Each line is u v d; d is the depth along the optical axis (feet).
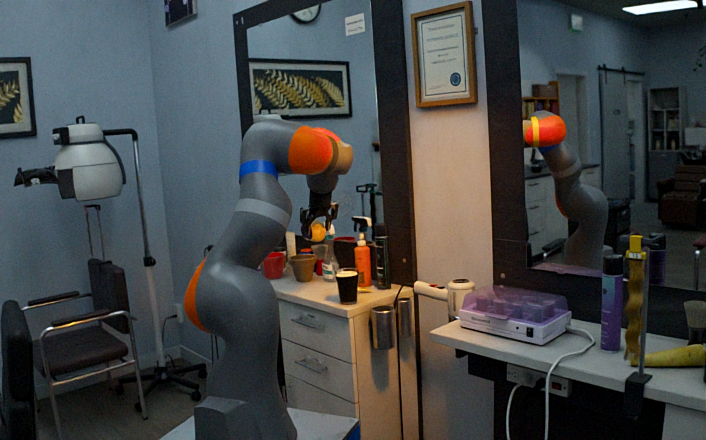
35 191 10.529
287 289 7.350
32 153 10.442
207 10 9.903
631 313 3.811
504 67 5.644
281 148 4.647
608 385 4.135
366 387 6.602
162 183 12.250
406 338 7.008
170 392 10.944
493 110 5.822
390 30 6.699
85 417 9.942
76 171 9.196
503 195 5.885
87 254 11.290
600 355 4.535
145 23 11.749
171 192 11.969
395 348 6.887
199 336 11.976
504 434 6.277
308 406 7.226
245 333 4.108
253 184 4.537
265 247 4.514
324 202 6.301
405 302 6.679
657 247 3.824
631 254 3.772
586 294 5.327
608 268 4.475
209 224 10.895
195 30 10.310
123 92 11.563
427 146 6.668
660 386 3.863
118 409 10.254
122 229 11.756
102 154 9.504
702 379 3.871
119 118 11.551
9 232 10.246
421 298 7.083
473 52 5.943
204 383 11.313
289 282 7.699
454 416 6.935
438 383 7.064
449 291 6.006
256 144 4.688
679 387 3.805
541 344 4.837
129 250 11.884
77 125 9.393
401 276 7.160
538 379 5.085
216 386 4.262
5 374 5.094
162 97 11.696
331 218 6.572
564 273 5.449
